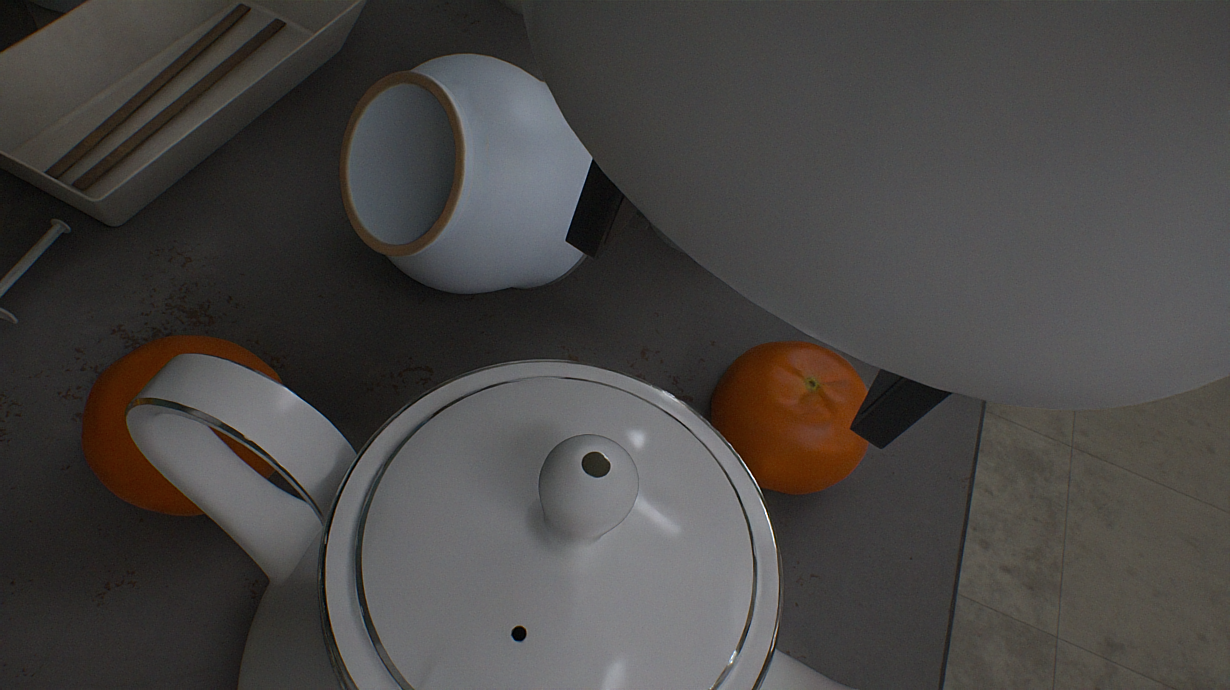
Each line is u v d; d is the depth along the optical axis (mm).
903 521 392
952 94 52
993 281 61
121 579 319
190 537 331
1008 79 50
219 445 256
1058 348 66
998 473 1327
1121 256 57
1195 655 1226
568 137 356
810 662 350
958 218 58
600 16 67
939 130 54
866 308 68
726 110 62
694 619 194
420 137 344
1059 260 58
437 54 497
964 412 431
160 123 426
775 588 210
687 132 66
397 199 352
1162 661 1212
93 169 405
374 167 360
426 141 342
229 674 309
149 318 376
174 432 240
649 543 197
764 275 72
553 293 423
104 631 310
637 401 226
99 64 430
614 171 77
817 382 359
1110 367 67
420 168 345
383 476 203
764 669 200
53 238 381
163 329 375
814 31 54
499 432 208
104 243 392
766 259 70
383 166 357
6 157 367
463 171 328
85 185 400
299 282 400
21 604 310
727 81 61
